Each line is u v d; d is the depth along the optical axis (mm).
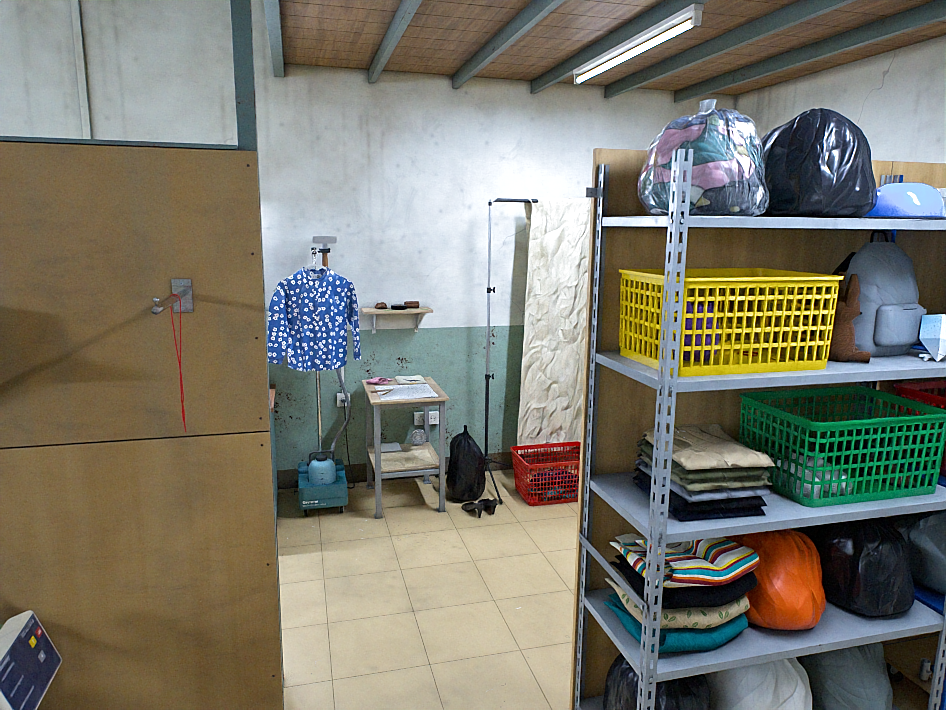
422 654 2841
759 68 3920
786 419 2068
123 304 1753
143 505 1859
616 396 2229
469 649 2878
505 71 4244
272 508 1954
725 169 1707
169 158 1718
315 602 3222
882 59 3706
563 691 2625
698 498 1899
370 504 4355
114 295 1743
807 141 1864
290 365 4167
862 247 2142
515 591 3339
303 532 3950
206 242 1777
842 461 1998
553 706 2542
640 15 3084
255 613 2000
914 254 2439
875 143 3771
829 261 2349
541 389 4717
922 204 1945
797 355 1887
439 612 3150
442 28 3335
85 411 1776
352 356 4548
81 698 1913
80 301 1725
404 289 4556
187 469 1872
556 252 4510
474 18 3163
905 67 3570
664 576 1967
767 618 2078
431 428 4790
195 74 3995
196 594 1943
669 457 1779
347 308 4207
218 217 1773
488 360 4557
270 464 1929
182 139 4041
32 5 3727
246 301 1830
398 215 4455
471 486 4373
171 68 3957
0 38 3717
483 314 4734
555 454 5085
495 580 3440
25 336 1708
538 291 4581
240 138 1766
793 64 3655
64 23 3780
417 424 4719
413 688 2632
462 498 4380
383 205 4418
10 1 3697
